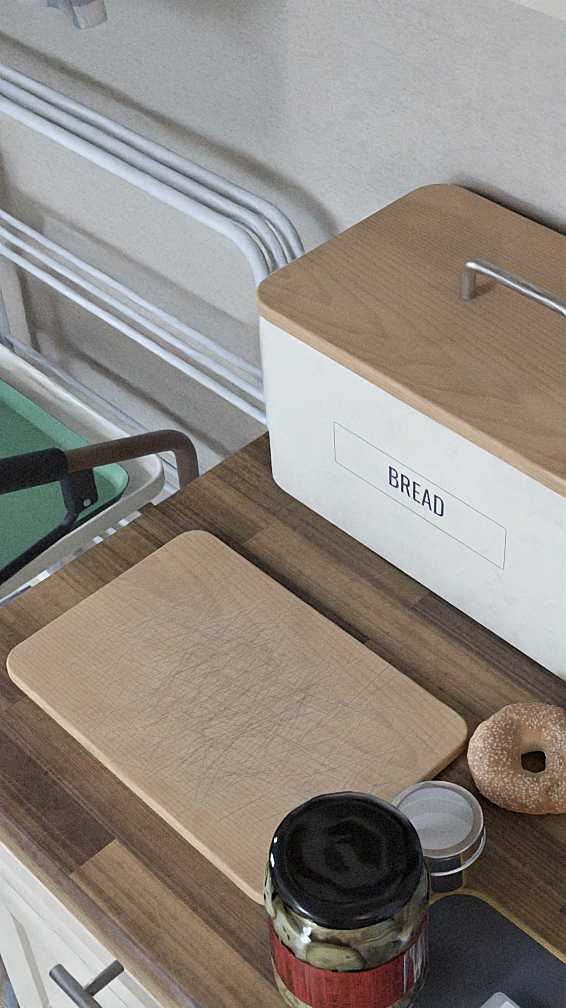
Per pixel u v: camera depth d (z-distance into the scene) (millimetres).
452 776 1031
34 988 1344
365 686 1077
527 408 1019
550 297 1048
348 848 832
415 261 1152
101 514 1500
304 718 1059
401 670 1102
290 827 844
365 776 1020
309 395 1140
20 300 2019
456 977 918
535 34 1111
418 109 1248
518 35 1124
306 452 1186
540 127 1156
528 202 1209
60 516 1529
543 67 1122
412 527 1128
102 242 1767
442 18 1173
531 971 918
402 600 1152
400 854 828
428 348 1072
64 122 1525
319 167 1387
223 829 995
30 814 1026
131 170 1442
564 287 1117
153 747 1047
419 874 823
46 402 1668
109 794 1035
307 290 1131
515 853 983
